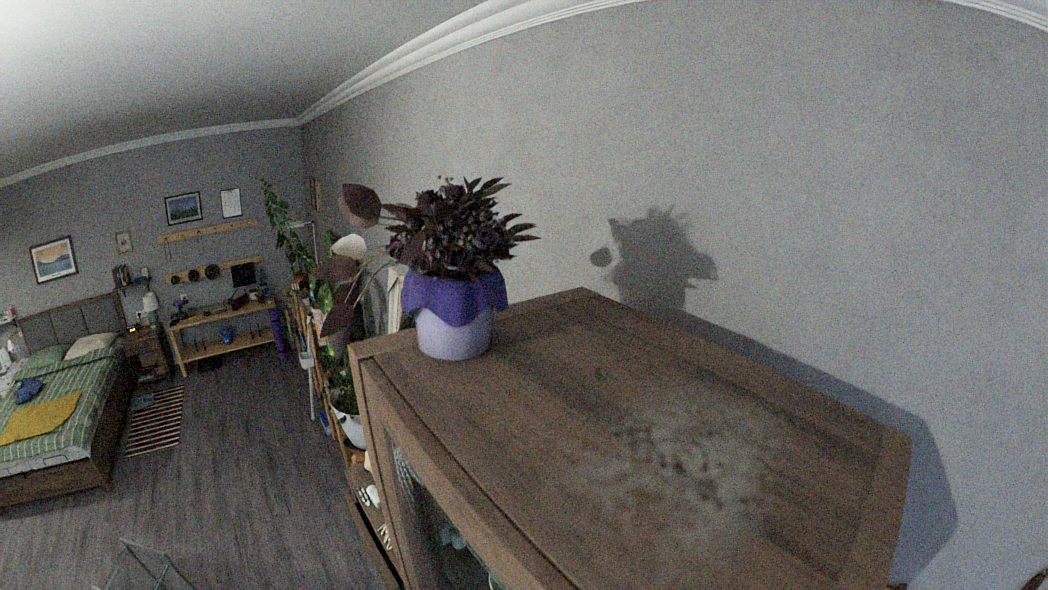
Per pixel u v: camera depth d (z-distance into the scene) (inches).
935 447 14.04
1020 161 7.53
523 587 9.34
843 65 14.94
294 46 43.96
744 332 25.13
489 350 19.80
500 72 39.89
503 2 32.38
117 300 119.10
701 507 10.63
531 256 42.88
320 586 69.74
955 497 12.39
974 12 6.51
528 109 37.88
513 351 19.80
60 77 22.72
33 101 24.11
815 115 17.54
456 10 36.59
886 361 16.89
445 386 16.70
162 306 135.28
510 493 11.42
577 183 35.14
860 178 16.39
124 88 39.21
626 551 9.37
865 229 16.88
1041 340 7.83
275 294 168.73
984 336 11.27
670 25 23.24
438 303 17.09
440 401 15.69
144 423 106.10
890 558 7.09
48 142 51.07
